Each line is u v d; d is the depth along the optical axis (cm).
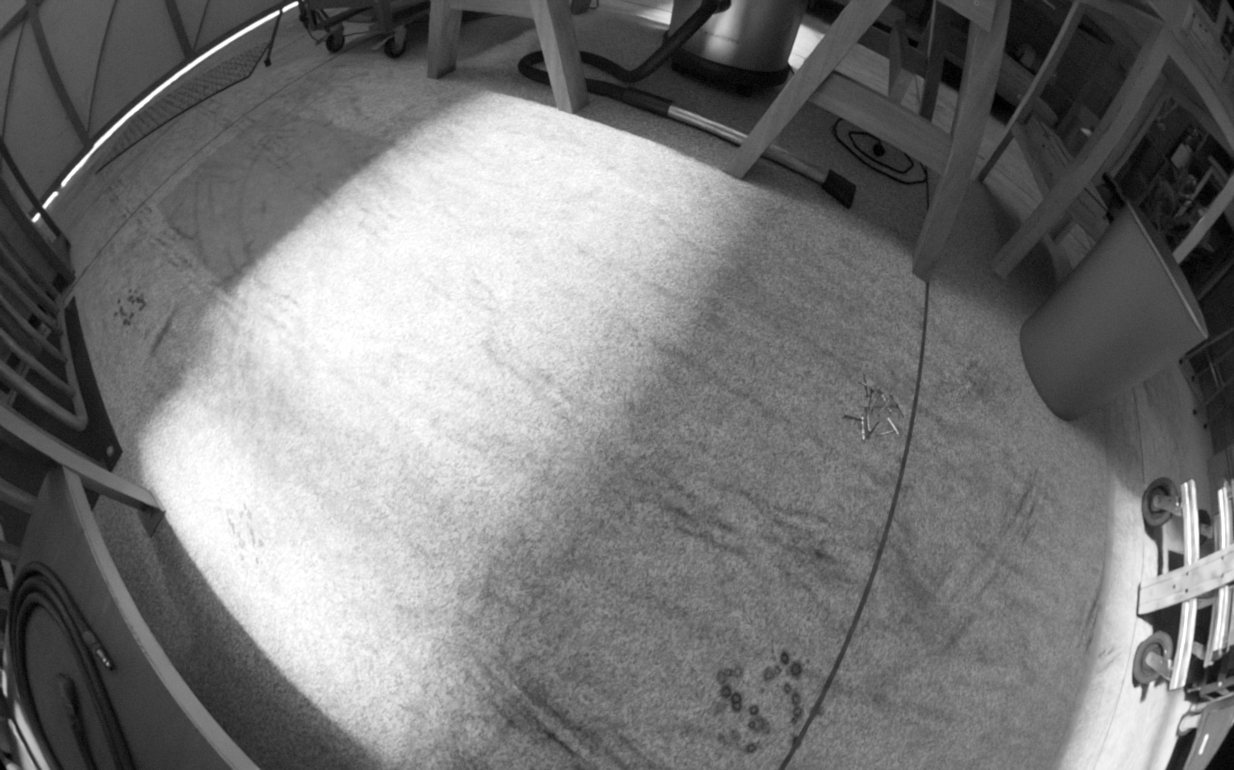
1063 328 52.2
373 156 75.8
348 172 73.3
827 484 50.6
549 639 40.5
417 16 93.6
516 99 87.6
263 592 38.2
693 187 75.2
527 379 54.8
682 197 73.5
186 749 13.9
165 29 95.8
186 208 68.9
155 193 72.7
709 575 44.8
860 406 56.2
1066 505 49.2
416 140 78.6
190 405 48.0
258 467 45.6
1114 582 40.2
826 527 47.9
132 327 53.1
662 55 77.6
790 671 39.4
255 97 94.7
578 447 51.1
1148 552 41.8
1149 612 33.8
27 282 33.2
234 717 28.9
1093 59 90.9
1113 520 46.9
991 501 49.8
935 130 50.3
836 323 62.9
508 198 70.4
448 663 38.1
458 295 60.2
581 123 83.3
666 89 94.3
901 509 49.2
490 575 43.3
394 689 35.7
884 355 60.8
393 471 47.7
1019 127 73.6
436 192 70.6
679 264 65.6
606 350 57.5
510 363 55.6
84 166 89.2
